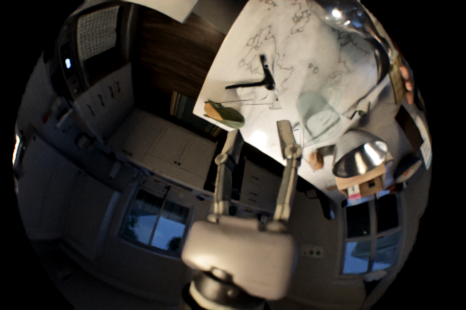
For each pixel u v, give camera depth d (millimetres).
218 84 281
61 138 550
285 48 157
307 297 922
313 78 188
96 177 1233
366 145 228
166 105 1452
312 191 2389
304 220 2228
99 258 751
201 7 403
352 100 173
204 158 1691
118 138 1171
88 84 411
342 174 317
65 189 594
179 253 1549
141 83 1146
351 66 108
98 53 314
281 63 190
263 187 1999
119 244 1060
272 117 332
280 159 505
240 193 1727
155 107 1513
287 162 62
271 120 342
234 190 1687
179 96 1287
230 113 313
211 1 352
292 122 322
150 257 1209
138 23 452
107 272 703
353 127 232
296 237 2171
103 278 577
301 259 1710
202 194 1625
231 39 170
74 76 254
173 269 1271
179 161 1486
